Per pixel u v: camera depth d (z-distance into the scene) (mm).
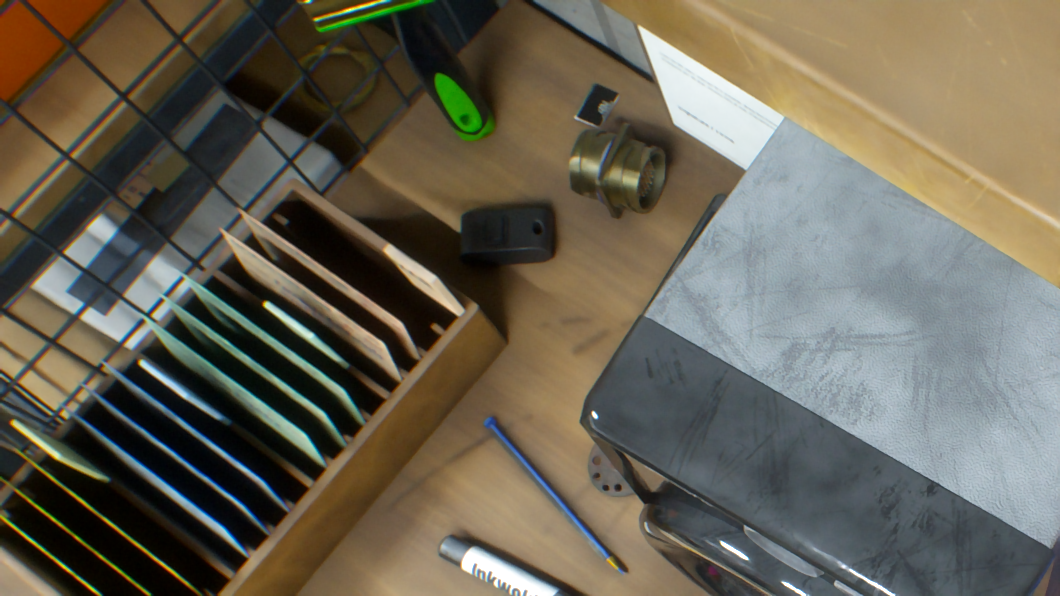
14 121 886
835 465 587
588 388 932
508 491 913
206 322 914
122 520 906
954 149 256
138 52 898
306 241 934
